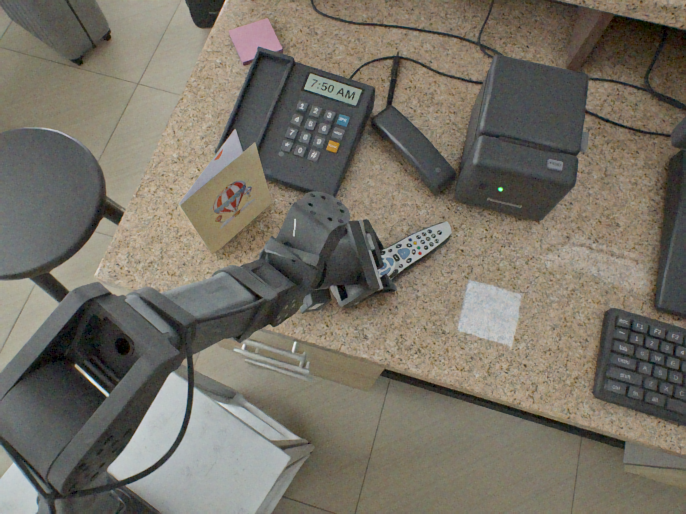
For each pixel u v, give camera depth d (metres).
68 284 1.722
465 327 0.777
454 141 0.882
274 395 1.612
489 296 0.793
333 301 0.788
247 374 1.632
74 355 0.385
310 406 1.602
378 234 0.824
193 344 0.431
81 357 0.383
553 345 0.769
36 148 1.052
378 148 0.876
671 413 0.726
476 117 0.801
